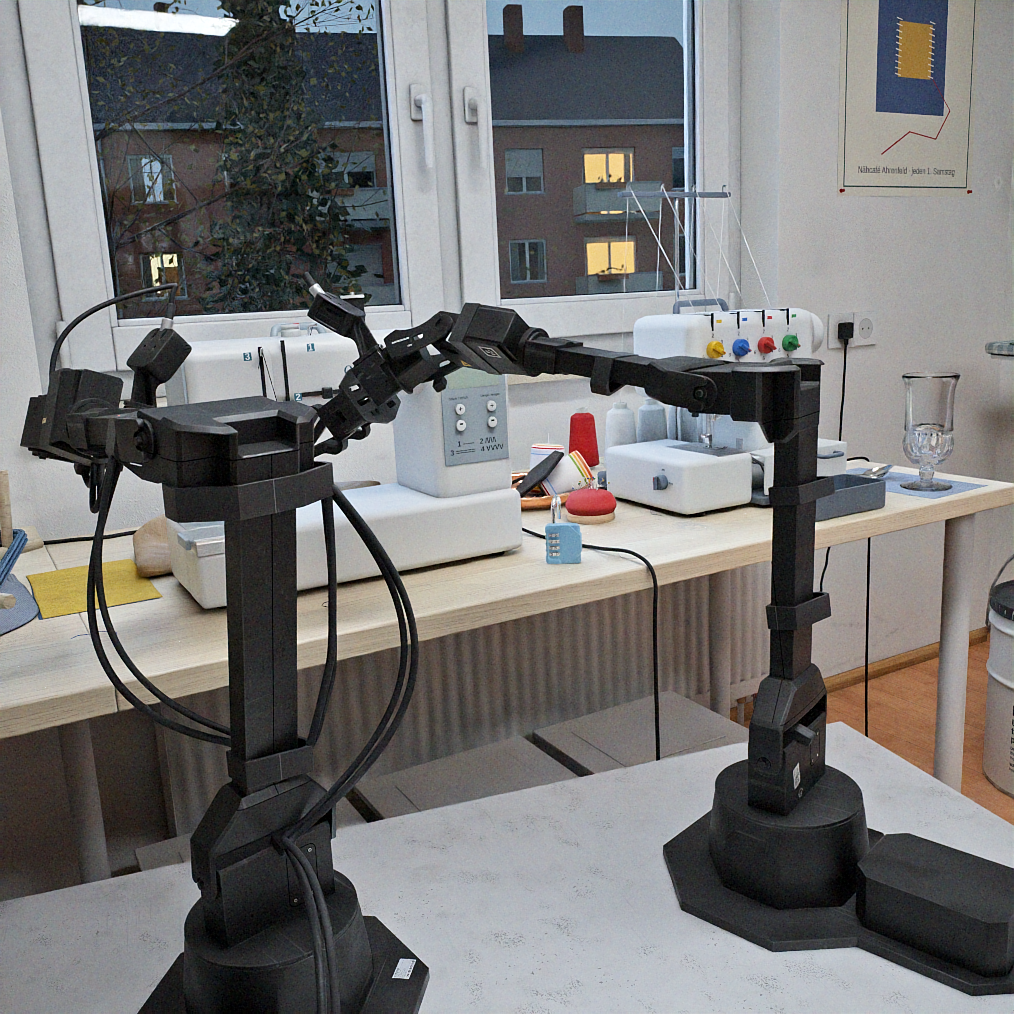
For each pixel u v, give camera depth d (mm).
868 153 2397
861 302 2469
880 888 763
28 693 884
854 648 2665
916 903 744
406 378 990
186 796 1675
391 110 1901
